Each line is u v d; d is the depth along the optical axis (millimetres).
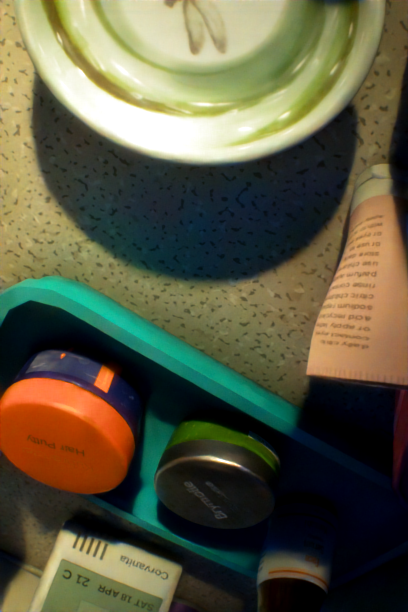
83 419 245
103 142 215
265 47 175
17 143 221
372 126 192
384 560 296
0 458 318
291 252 227
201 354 256
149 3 173
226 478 259
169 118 189
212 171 213
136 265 244
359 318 156
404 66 178
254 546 330
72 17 176
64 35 177
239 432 266
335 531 293
